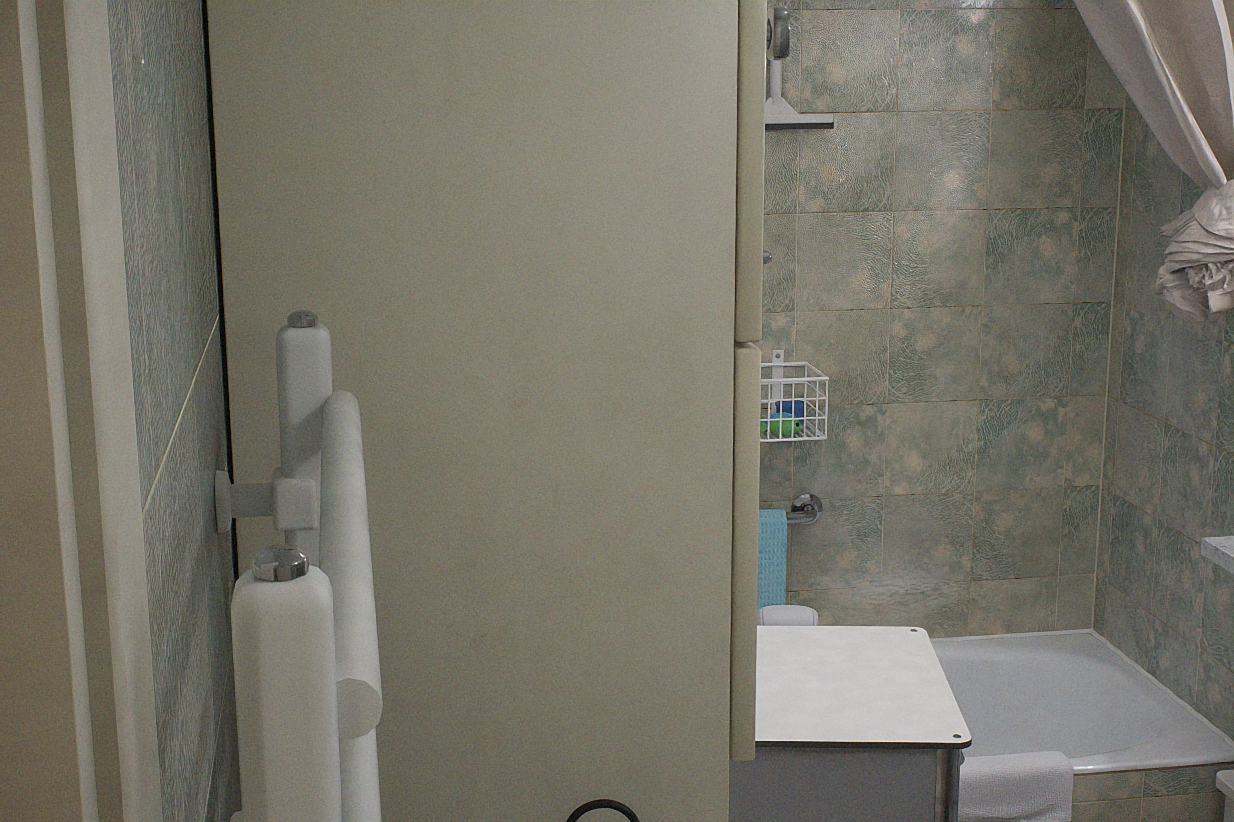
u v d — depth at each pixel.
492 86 1.090
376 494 1.137
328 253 1.097
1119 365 3.645
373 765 0.776
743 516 1.183
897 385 3.631
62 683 0.447
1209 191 2.935
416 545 1.149
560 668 1.185
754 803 2.336
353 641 0.598
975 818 3.105
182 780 0.754
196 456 0.889
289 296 1.099
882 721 2.360
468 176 1.100
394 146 1.089
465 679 1.176
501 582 1.164
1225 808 3.154
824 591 3.709
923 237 3.567
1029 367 3.669
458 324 1.120
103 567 0.466
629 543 1.173
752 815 2.340
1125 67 2.912
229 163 1.075
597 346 1.138
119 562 0.472
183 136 0.888
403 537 1.146
